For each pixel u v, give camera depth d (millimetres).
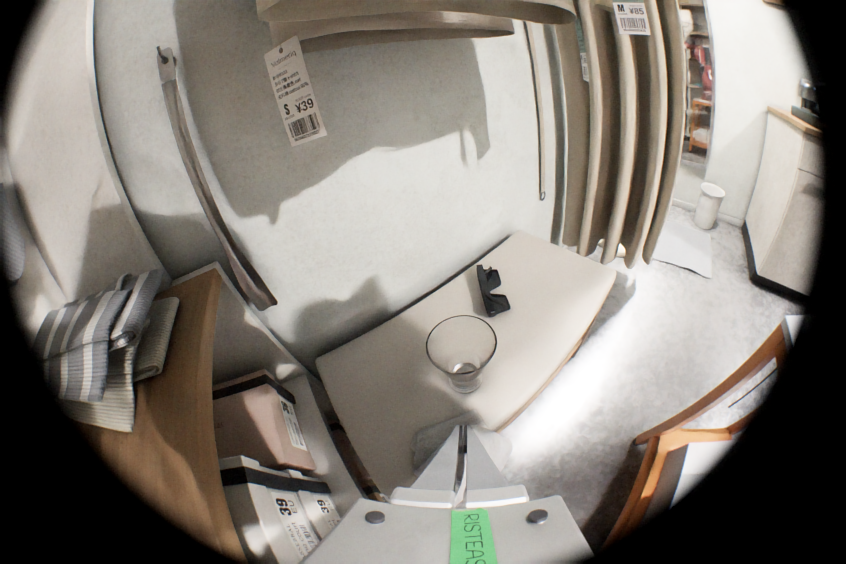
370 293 495
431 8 220
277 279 379
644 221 583
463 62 488
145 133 214
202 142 273
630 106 510
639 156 635
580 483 192
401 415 284
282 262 380
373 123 416
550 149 770
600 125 614
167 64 198
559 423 404
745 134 449
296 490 116
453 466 61
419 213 515
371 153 427
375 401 314
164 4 173
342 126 388
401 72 420
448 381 332
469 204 593
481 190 605
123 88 173
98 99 146
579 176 776
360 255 461
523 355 340
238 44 266
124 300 120
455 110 505
